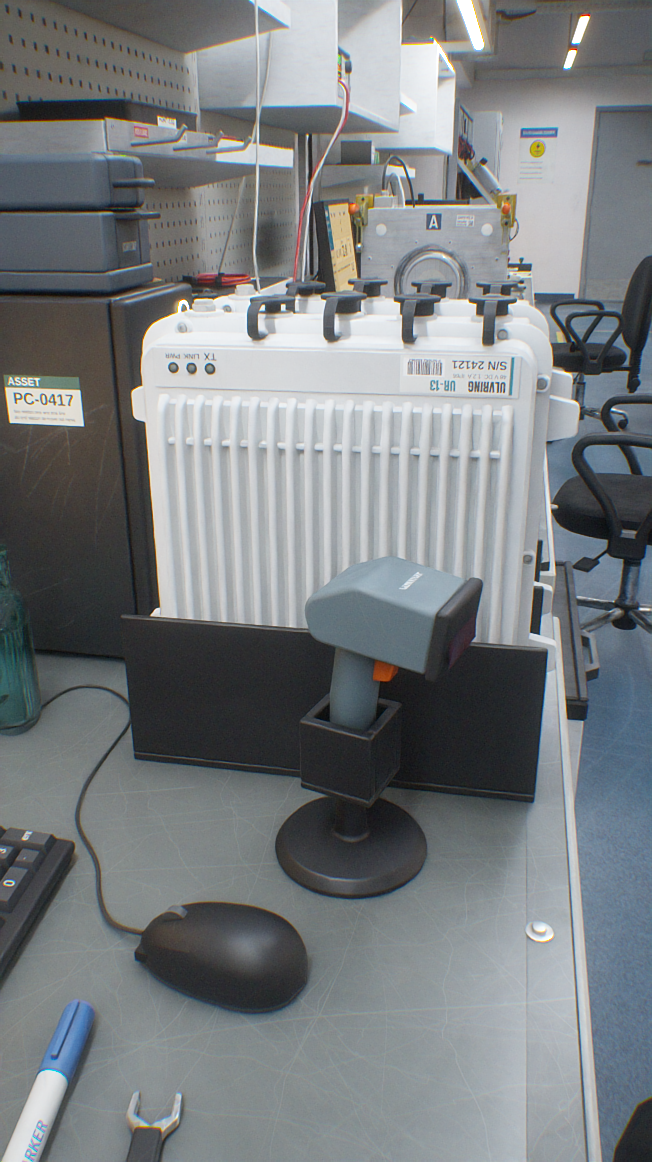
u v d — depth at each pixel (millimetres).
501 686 707
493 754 730
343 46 3080
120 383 846
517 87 10645
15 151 1172
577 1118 489
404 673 719
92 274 841
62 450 883
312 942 605
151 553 914
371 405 670
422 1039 536
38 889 629
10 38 1370
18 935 593
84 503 899
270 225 2845
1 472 906
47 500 907
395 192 5592
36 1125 470
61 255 839
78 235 830
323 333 655
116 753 810
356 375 666
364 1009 556
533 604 803
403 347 655
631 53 10310
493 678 706
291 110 2223
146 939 585
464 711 721
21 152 1171
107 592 931
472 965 587
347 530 697
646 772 2249
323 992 568
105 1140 480
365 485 680
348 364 664
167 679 763
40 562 935
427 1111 494
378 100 3120
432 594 579
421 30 5761
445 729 730
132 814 731
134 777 777
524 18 10382
